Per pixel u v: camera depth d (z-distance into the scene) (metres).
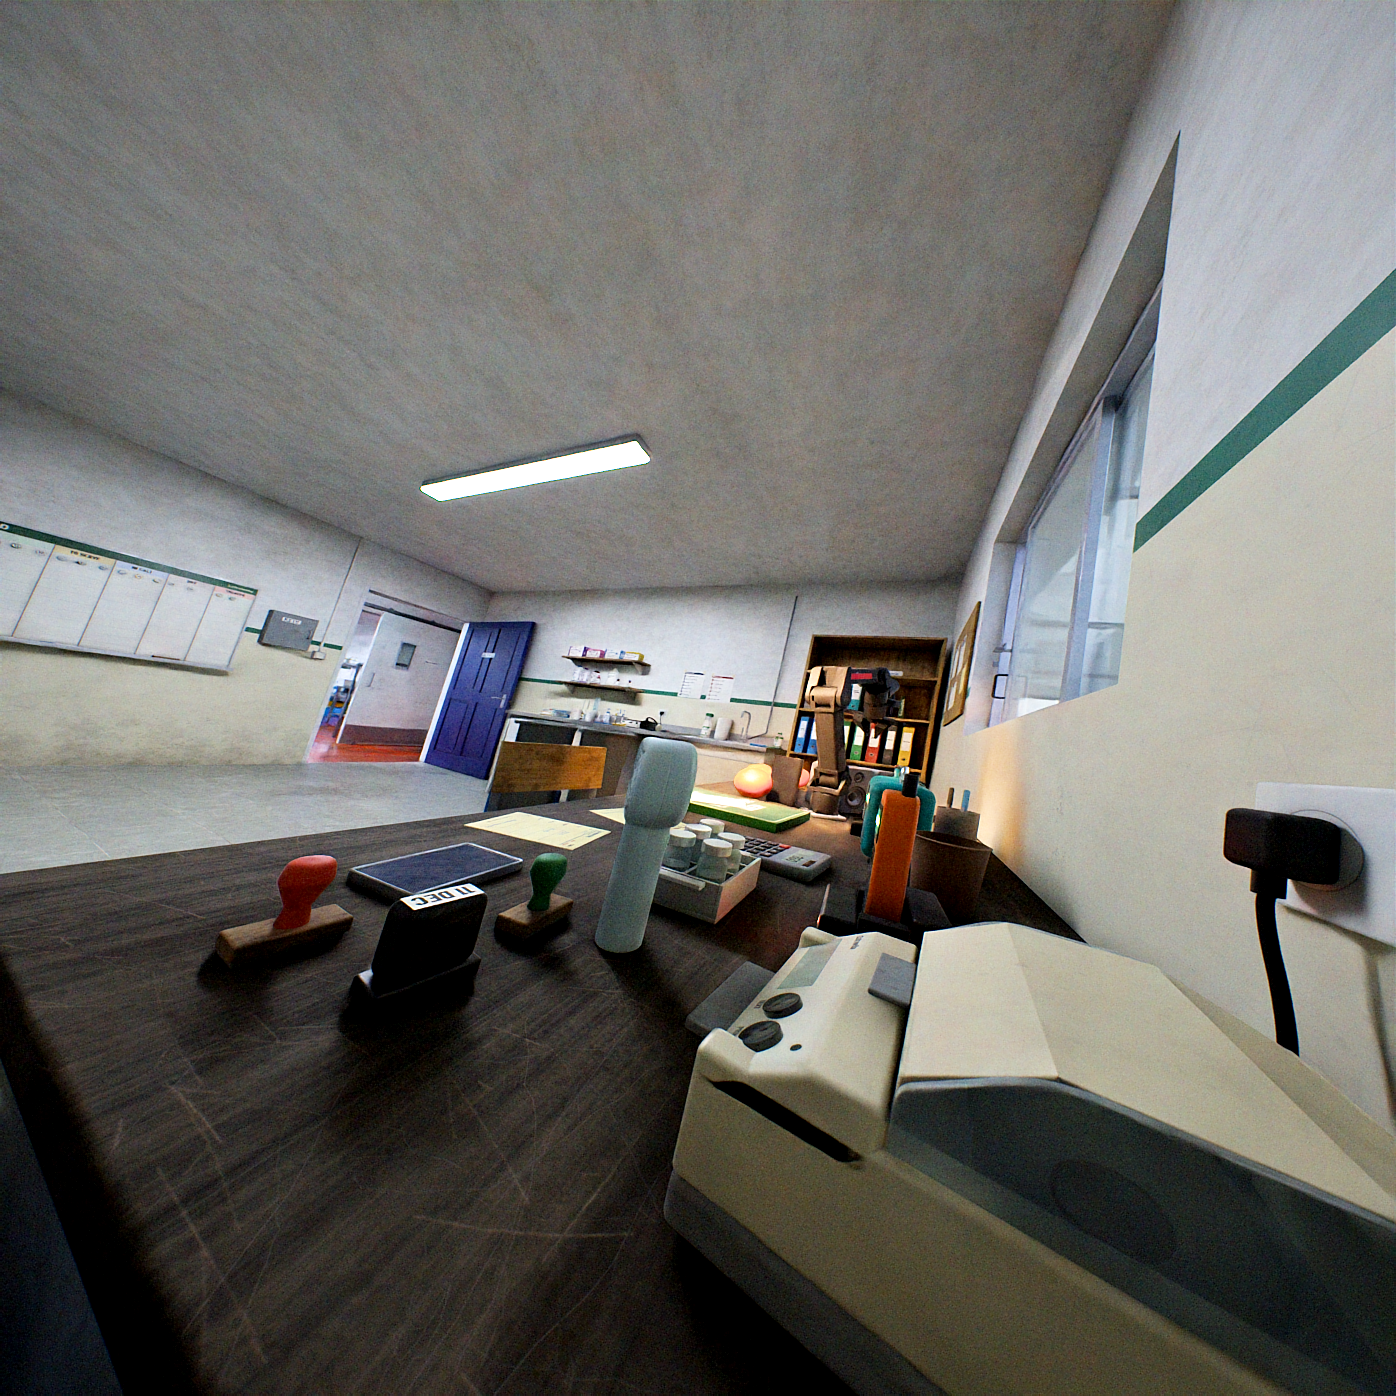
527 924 0.278
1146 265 0.712
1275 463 0.294
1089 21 0.706
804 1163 0.114
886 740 2.562
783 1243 0.112
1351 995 0.193
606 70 0.834
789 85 0.820
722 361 1.446
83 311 1.619
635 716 3.681
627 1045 0.202
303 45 0.857
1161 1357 0.079
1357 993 0.191
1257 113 0.392
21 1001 0.180
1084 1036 0.114
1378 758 0.199
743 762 2.570
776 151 0.914
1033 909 0.501
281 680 3.347
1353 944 0.195
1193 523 0.376
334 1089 0.160
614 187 1.015
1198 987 0.279
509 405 1.802
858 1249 0.104
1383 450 0.222
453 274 1.278
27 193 1.217
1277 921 0.234
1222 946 0.266
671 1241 0.127
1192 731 0.329
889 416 1.579
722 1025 0.169
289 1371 0.094
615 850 0.502
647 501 2.420
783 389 1.525
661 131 0.908
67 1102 0.143
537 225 1.117
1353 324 0.253
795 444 1.795
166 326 1.635
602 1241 0.125
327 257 1.280
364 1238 0.118
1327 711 0.227
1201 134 0.498
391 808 2.601
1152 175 0.635
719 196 1.004
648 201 1.033
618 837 0.560
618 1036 0.207
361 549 3.677
